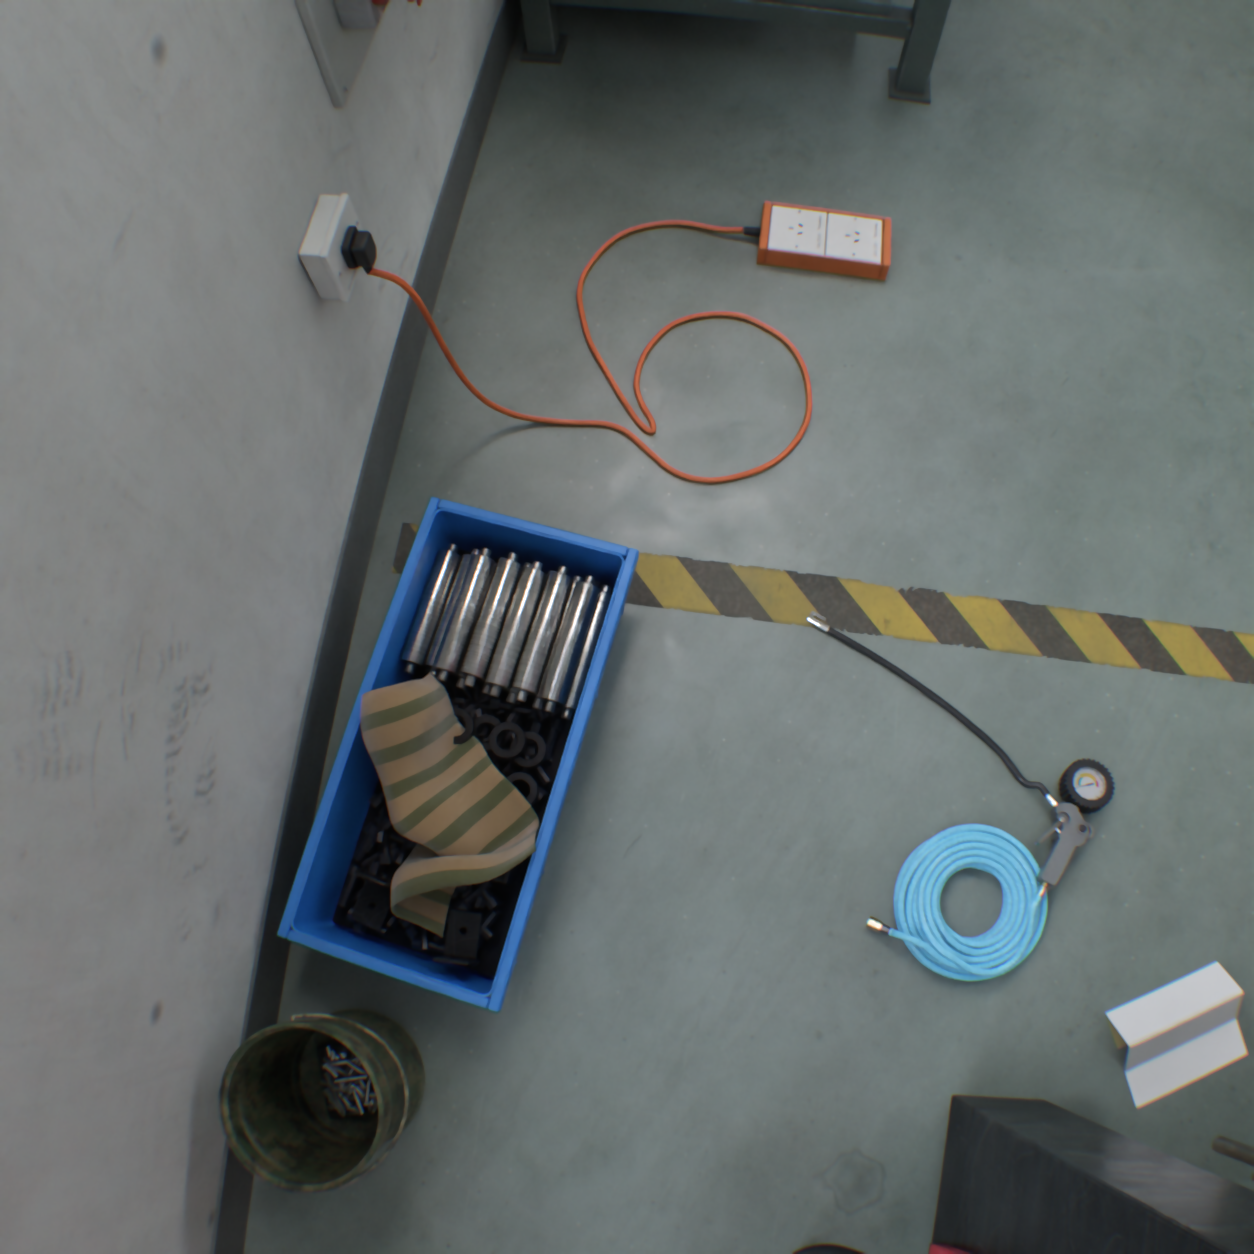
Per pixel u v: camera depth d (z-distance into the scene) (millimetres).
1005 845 1168
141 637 778
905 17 1433
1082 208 1503
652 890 1193
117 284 667
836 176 1521
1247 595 1295
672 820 1219
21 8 493
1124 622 1285
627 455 1371
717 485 1355
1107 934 1161
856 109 1568
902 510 1340
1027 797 1218
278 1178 894
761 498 1348
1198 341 1424
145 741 801
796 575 1312
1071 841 1158
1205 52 1634
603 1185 1084
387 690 1098
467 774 1147
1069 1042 1121
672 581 1312
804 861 1200
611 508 1347
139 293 699
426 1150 1097
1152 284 1457
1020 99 1580
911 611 1294
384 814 1181
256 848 1061
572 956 1169
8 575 594
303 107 911
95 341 654
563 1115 1110
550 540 1203
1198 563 1311
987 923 1171
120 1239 770
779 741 1247
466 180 1505
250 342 900
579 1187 1083
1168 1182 651
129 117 635
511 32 1605
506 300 1454
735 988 1155
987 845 1169
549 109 1575
